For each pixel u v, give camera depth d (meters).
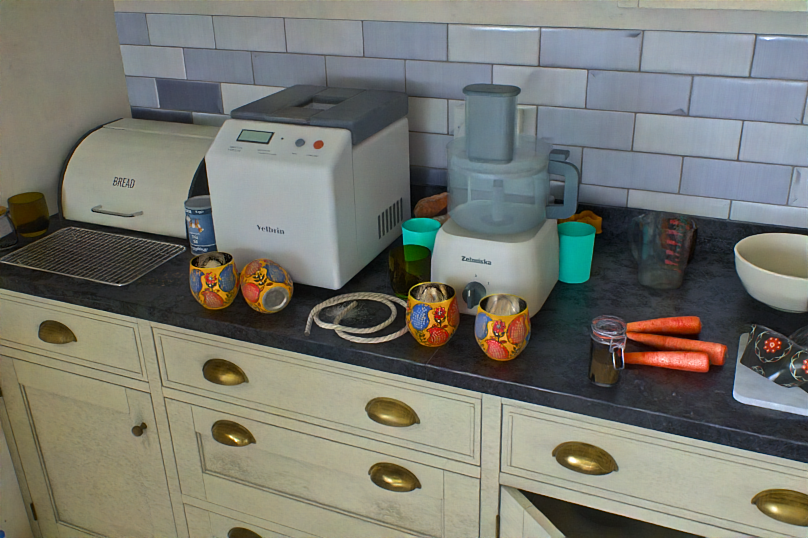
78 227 1.848
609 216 1.684
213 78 1.973
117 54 2.051
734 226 1.587
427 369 1.268
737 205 1.583
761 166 1.536
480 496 1.373
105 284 1.566
